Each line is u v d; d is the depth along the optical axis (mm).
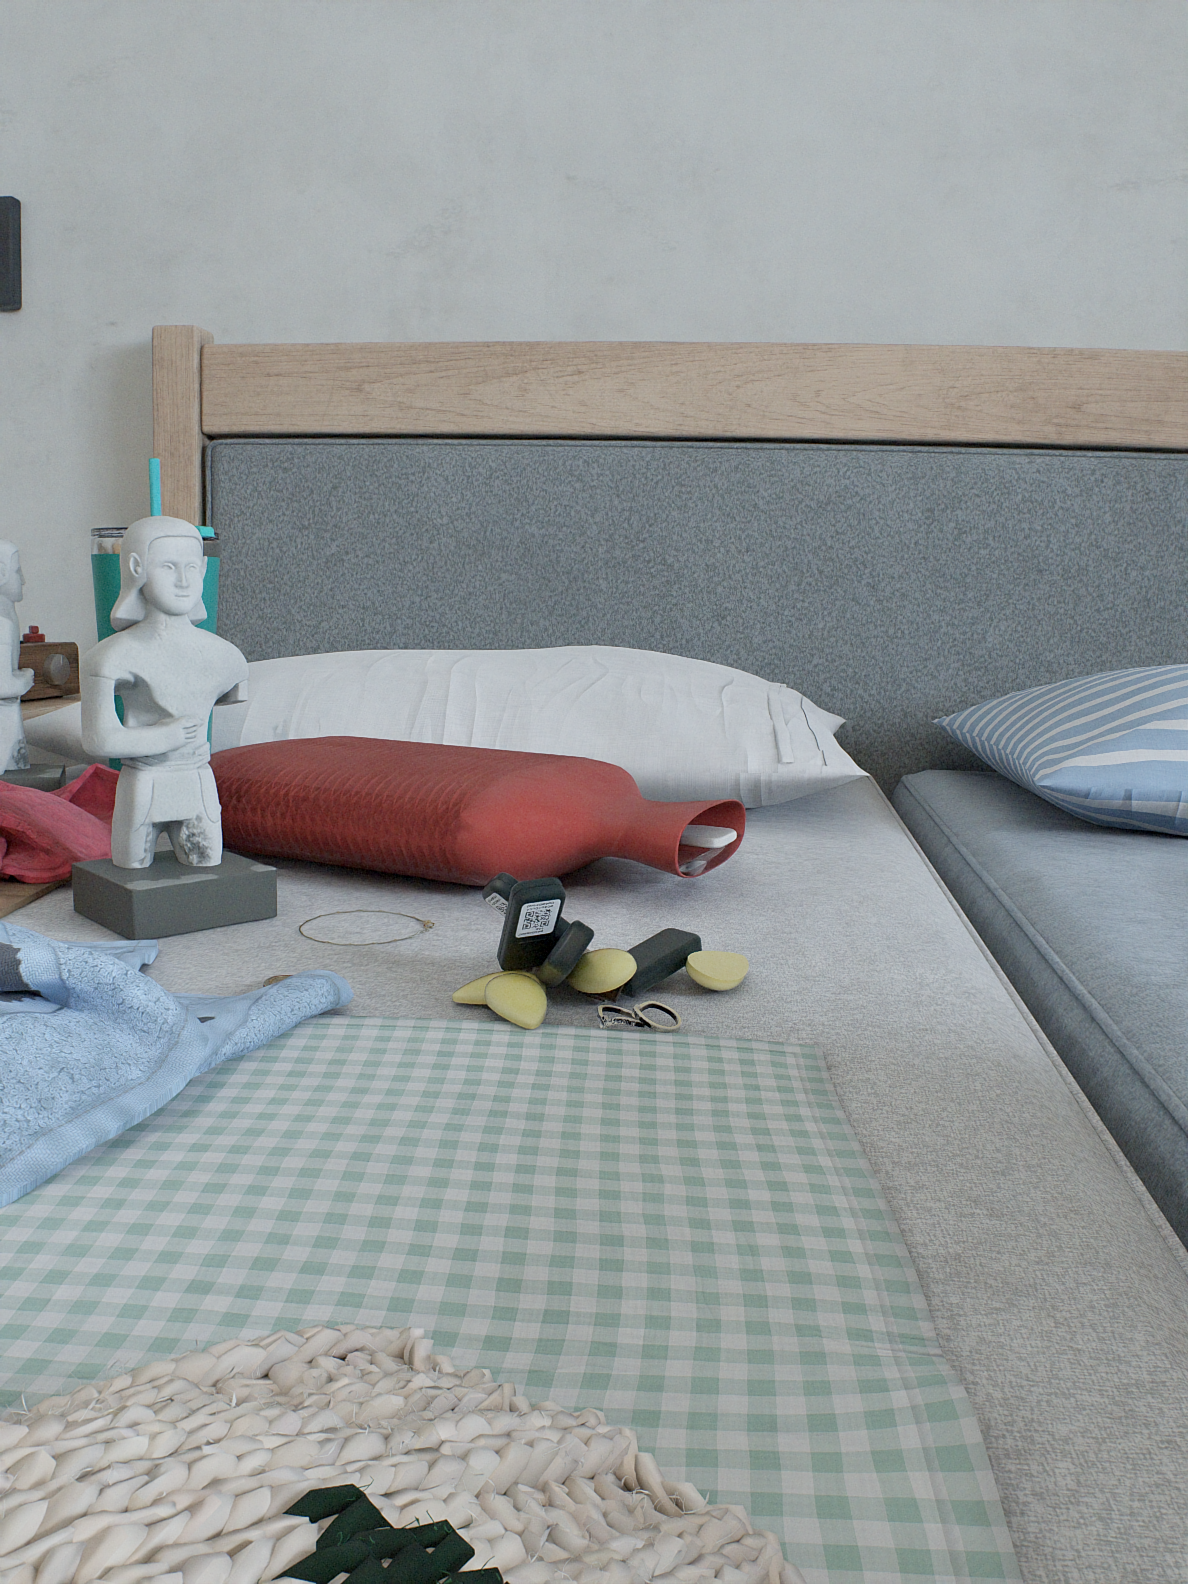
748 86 1279
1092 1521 212
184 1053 363
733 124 1287
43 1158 319
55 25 1363
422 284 1355
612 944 578
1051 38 1232
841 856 793
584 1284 284
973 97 1252
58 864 644
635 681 991
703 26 1275
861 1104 398
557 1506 163
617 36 1288
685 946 514
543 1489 167
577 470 1302
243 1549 131
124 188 1382
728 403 1275
